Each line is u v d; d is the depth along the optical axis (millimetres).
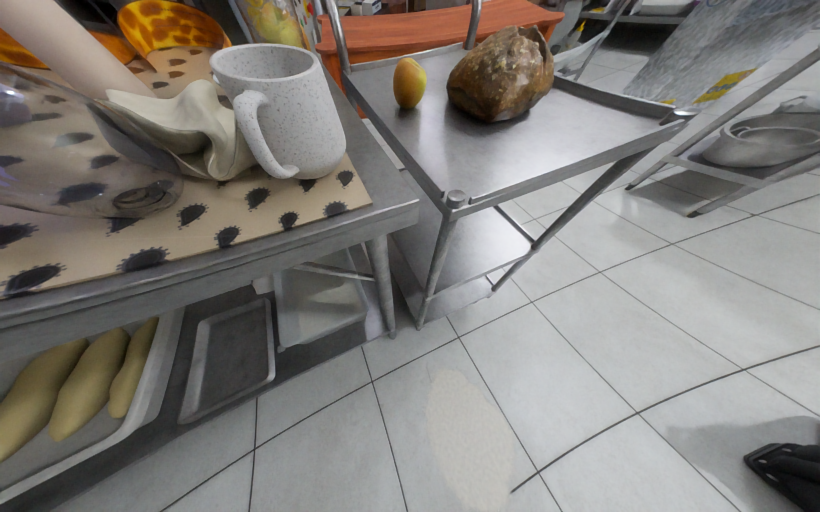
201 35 454
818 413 886
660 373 916
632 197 1469
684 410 860
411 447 777
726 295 1096
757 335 1007
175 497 757
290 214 213
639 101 381
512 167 322
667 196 1459
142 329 767
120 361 740
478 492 726
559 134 367
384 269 385
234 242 193
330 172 244
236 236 197
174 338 774
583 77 2525
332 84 408
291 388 881
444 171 321
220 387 682
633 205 1429
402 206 225
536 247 610
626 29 3103
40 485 638
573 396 861
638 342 974
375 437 792
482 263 599
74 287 175
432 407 835
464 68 392
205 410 632
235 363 716
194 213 214
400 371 903
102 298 175
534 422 816
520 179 287
